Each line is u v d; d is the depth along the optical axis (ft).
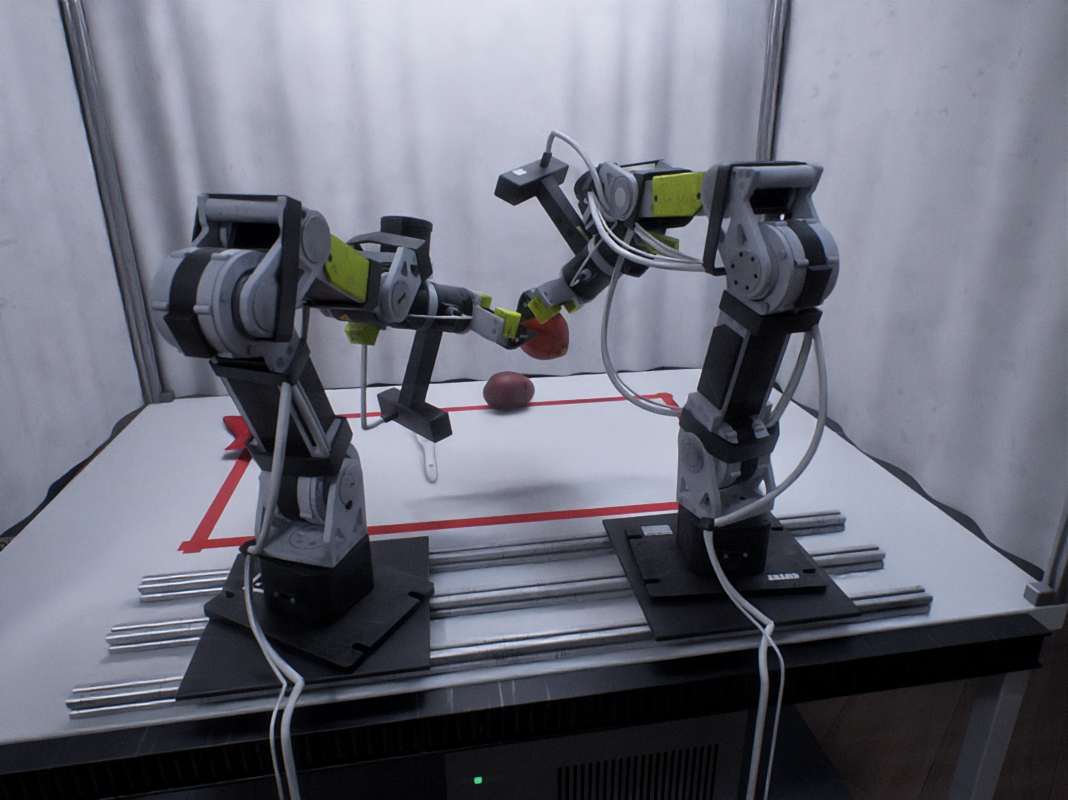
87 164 3.525
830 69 3.566
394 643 2.024
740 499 2.325
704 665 2.072
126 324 3.859
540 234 4.201
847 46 3.395
